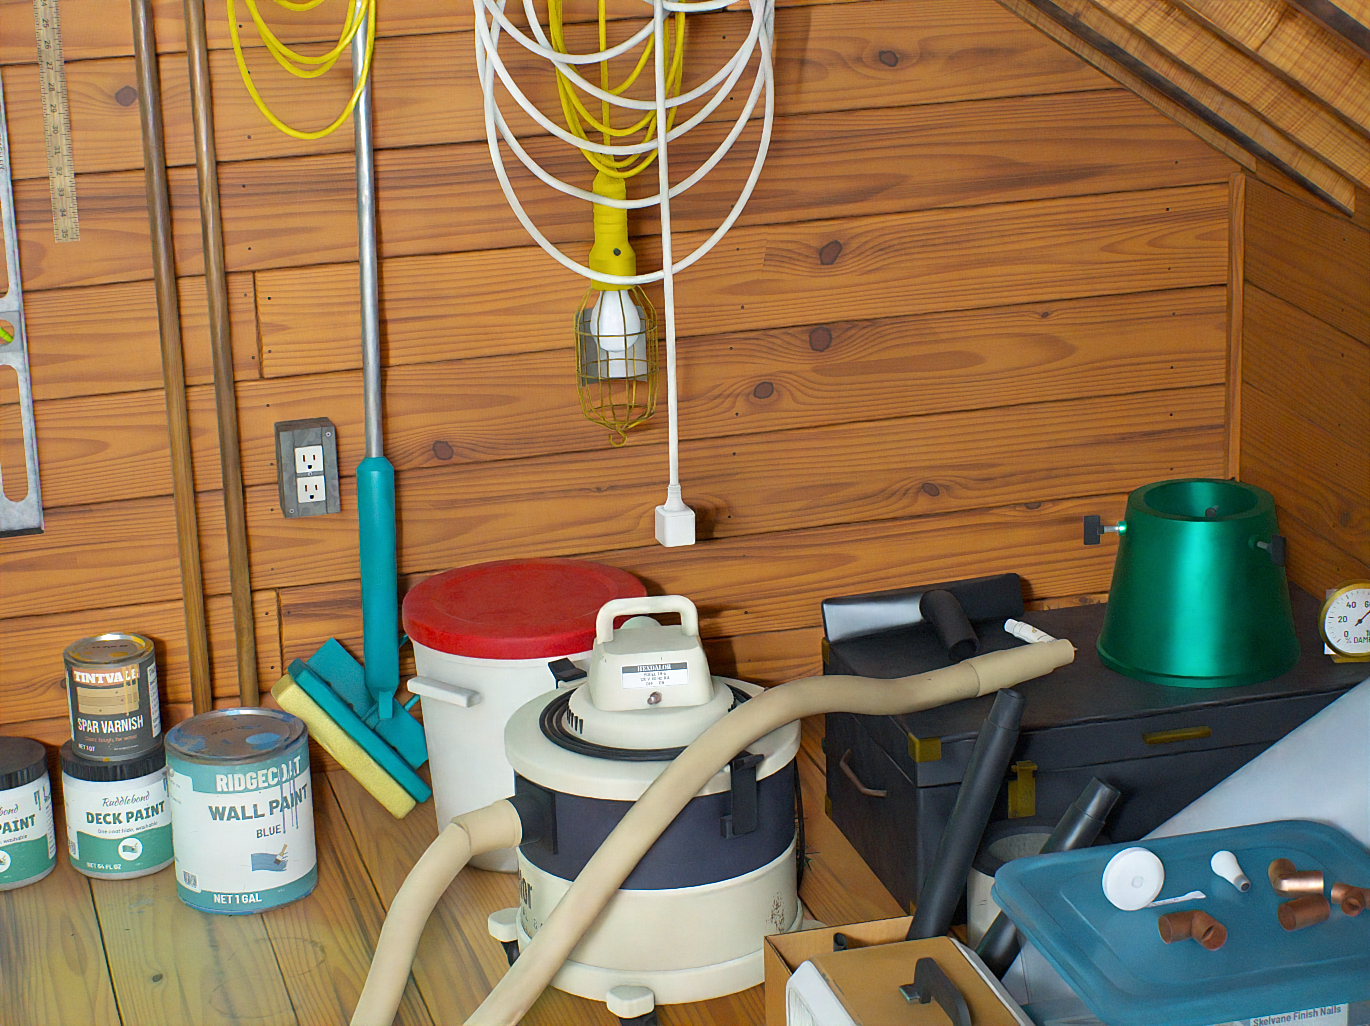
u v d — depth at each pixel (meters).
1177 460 4.469
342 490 4.178
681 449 4.280
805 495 4.343
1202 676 3.816
